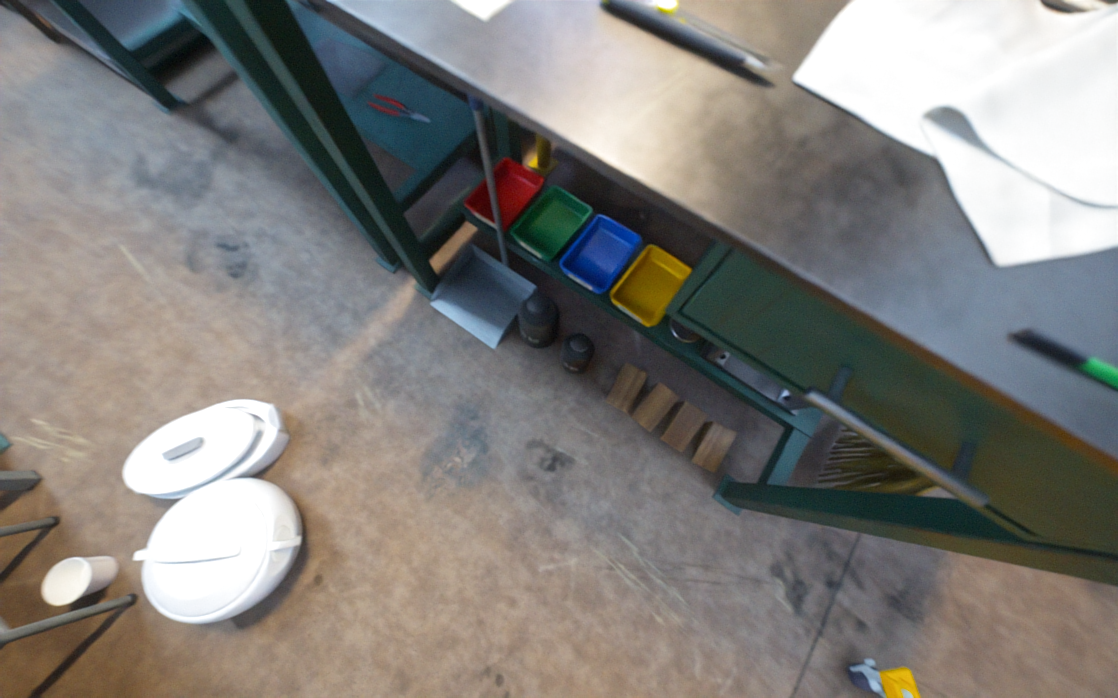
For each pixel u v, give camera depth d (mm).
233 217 1105
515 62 224
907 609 862
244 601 719
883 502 495
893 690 713
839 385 285
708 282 308
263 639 801
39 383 943
